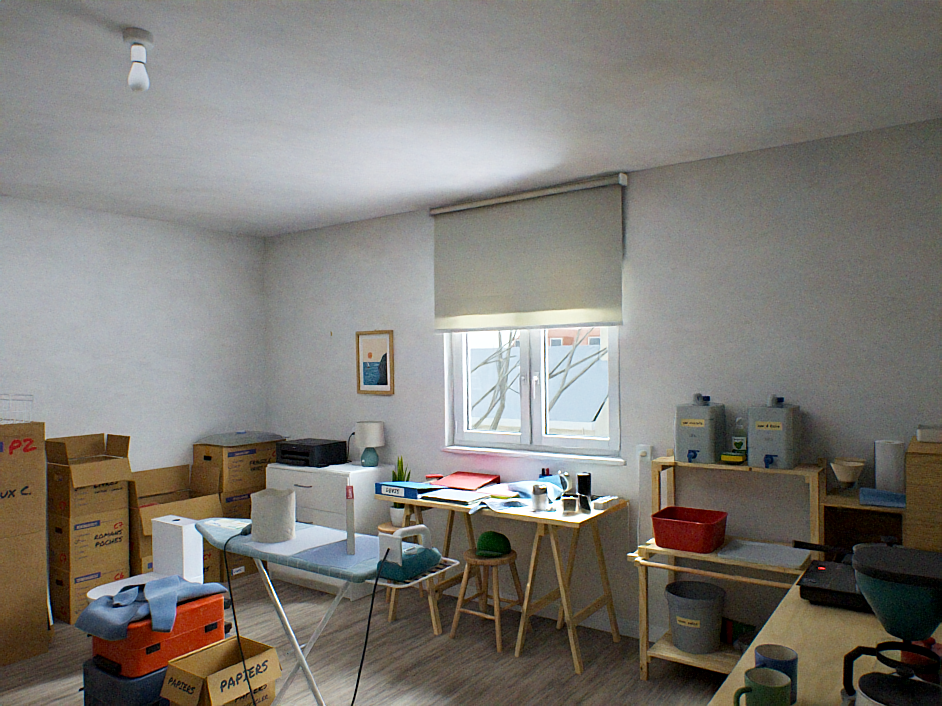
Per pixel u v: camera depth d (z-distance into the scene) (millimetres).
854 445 3085
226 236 5194
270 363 5426
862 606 1840
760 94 2621
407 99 2628
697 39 2160
